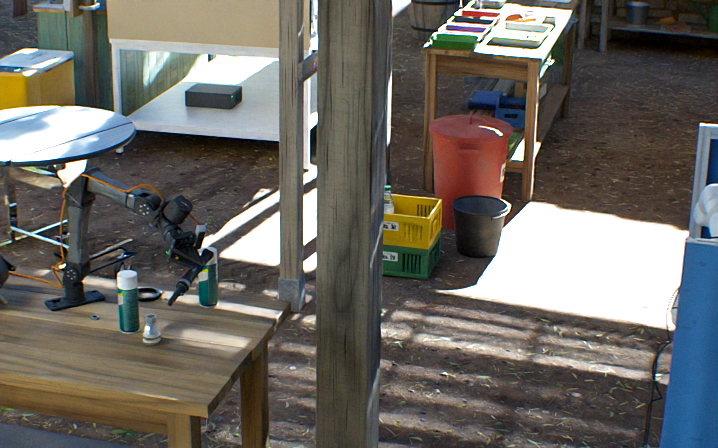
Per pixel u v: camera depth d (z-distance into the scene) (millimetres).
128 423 3763
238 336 4021
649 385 5486
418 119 9278
